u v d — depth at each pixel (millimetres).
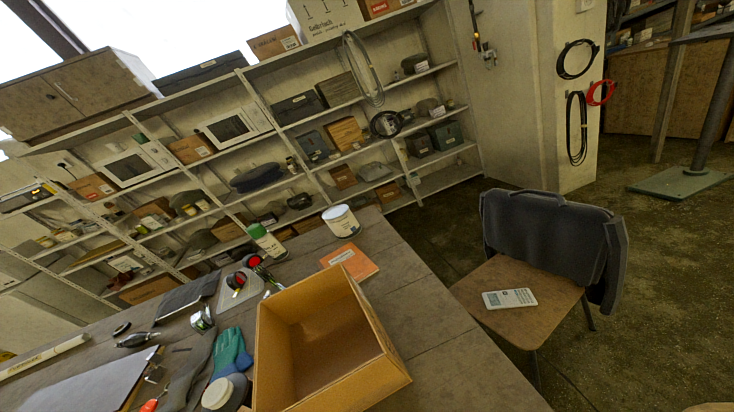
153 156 1817
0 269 1861
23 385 856
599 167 2145
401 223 2438
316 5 1648
